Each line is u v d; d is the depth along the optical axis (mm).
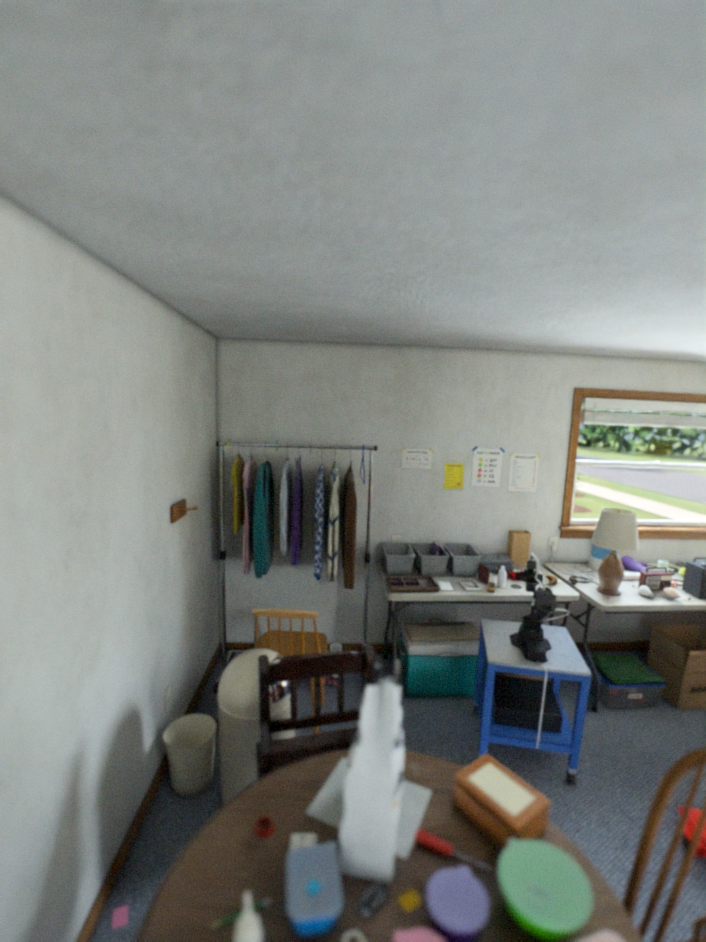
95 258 1417
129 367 1697
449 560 3028
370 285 1658
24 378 1104
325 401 3057
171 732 2091
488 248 1249
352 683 2935
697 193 882
